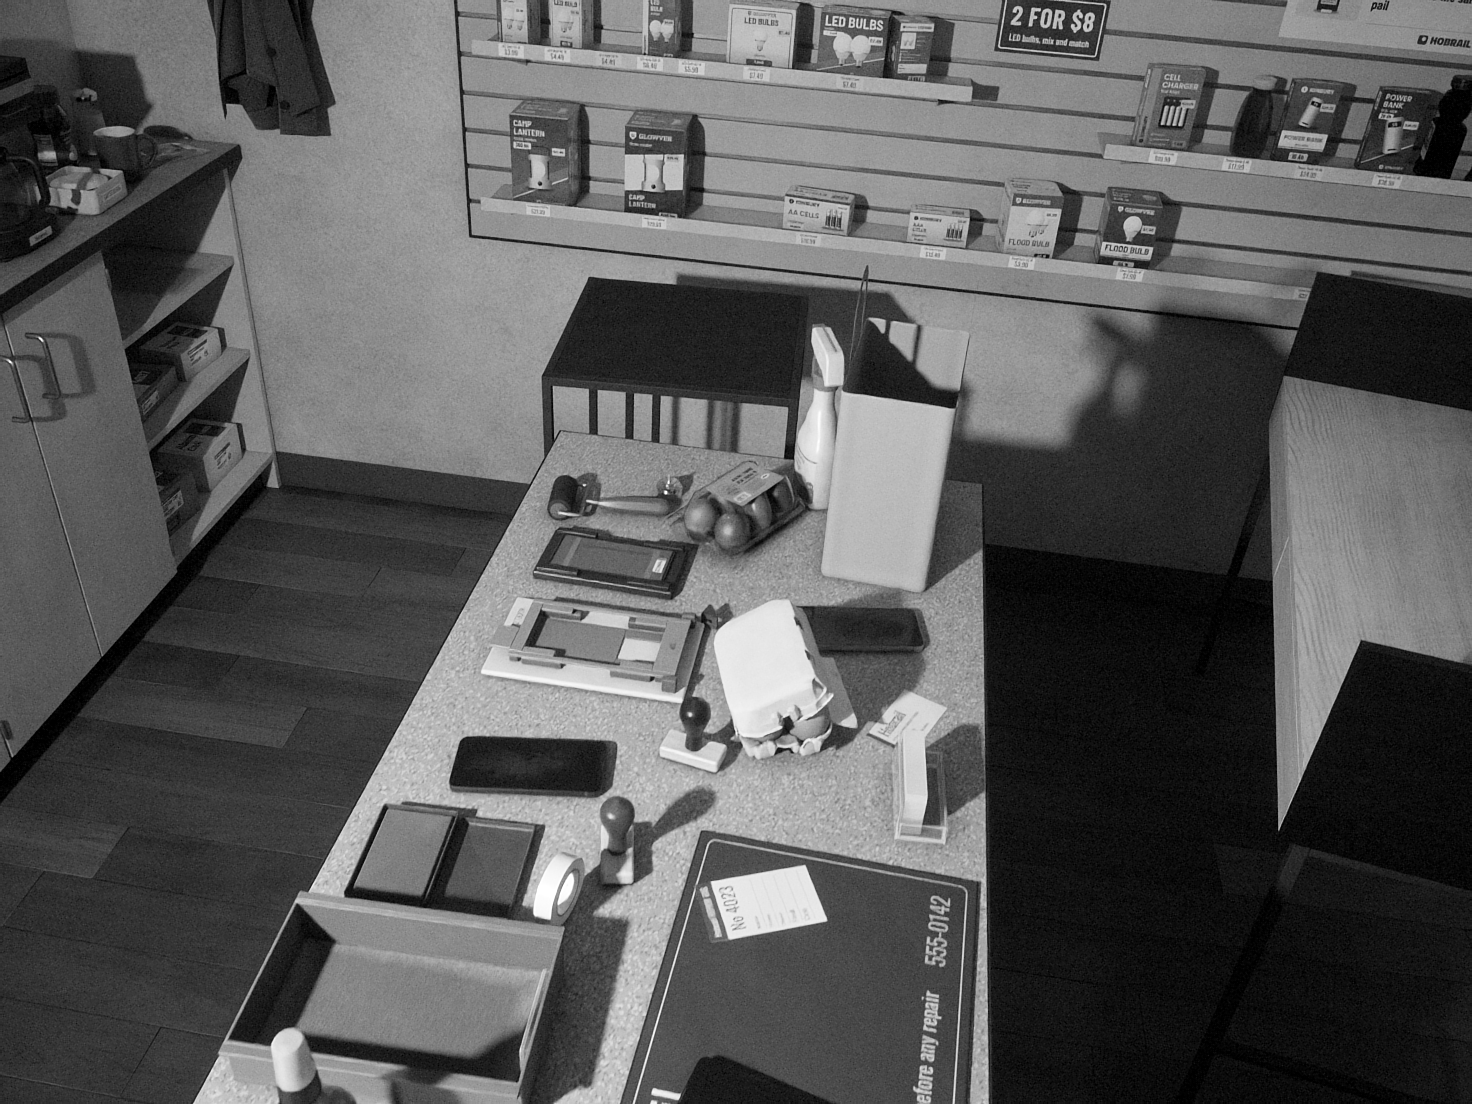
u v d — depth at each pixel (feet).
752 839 3.887
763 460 5.775
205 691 8.723
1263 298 8.634
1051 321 9.027
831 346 5.117
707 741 4.164
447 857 3.739
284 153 9.211
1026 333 9.106
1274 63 7.805
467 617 4.720
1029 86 8.106
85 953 6.933
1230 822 8.222
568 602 4.828
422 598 9.707
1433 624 5.970
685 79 8.416
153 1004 6.699
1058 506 9.856
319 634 9.287
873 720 4.375
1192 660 9.590
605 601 4.846
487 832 3.851
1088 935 7.412
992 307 9.037
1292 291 8.057
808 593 4.959
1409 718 4.748
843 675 4.563
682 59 7.841
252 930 7.122
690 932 3.587
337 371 10.185
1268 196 8.254
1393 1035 6.953
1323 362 7.986
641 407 9.938
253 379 10.262
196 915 7.184
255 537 10.246
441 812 3.863
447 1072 3.025
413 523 10.531
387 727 8.527
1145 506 9.738
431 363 10.009
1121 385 9.216
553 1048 3.274
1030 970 7.188
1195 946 7.386
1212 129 8.092
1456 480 7.114
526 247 9.333
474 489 10.614
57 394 7.470
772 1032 3.336
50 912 7.142
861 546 4.943
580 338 6.932
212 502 9.995
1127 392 9.239
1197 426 9.302
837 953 3.555
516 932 3.371
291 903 7.290
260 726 8.466
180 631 9.228
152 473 8.781
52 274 7.333
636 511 5.320
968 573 5.129
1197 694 9.267
